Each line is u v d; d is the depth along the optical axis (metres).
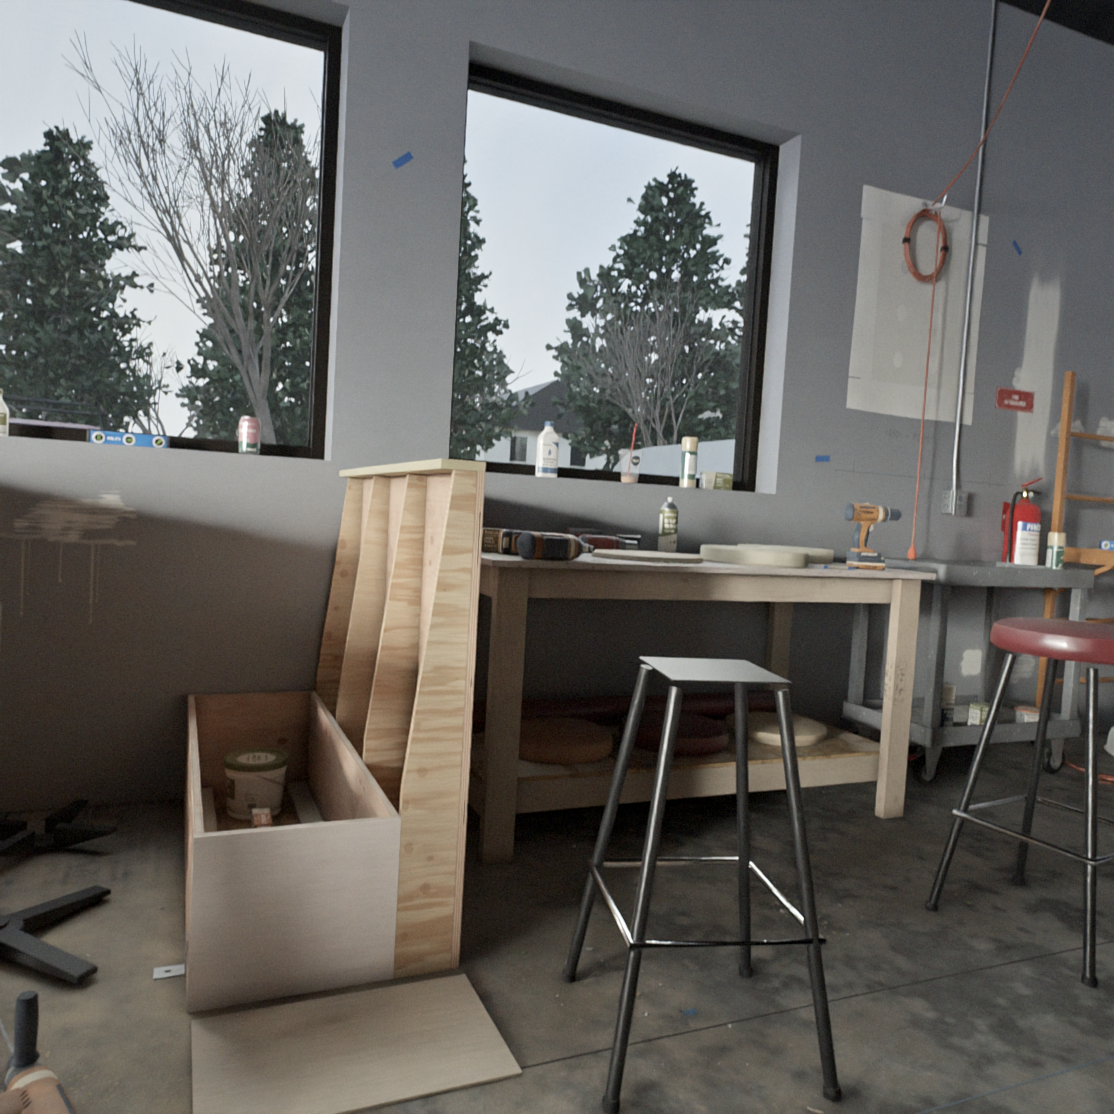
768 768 2.790
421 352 2.958
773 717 3.236
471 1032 1.611
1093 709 2.009
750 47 3.383
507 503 3.120
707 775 2.698
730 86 3.361
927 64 3.734
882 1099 1.501
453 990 1.746
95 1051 1.508
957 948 2.061
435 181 2.936
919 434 3.866
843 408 3.688
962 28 3.796
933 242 3.818
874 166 3.662
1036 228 4.058
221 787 2.773
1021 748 4.048
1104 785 3.516
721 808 2.956
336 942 1.734
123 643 2.659
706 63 3.312
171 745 2.734
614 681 3.344
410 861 1.783
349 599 2.891
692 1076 1.531
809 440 3.630
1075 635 2.015
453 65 2.933
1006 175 3.960
